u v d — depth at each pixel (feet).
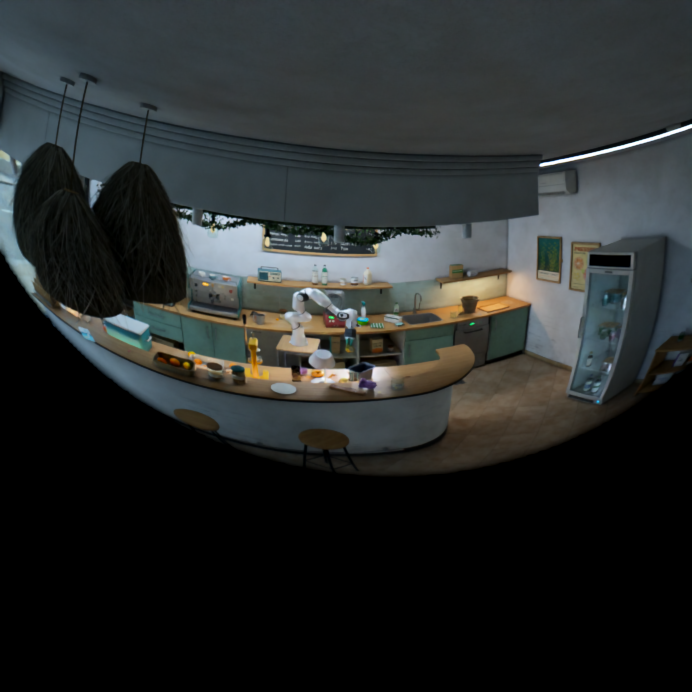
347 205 6.139
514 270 13.111
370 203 6.282
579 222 10.583
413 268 12.667
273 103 3.275
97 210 2.853
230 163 5.798
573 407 4.323
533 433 3.416
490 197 7.018
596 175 10.525
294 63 2.237
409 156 6.691
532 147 6.170
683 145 7.369
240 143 5.822
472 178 7.098
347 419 4.093
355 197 6.252
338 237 6.280
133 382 2.499
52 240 1.705
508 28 1.713
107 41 2.038
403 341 9.546
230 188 5.600
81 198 2.498
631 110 3.614
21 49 2.440
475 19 1.640
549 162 8.819
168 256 3.074
